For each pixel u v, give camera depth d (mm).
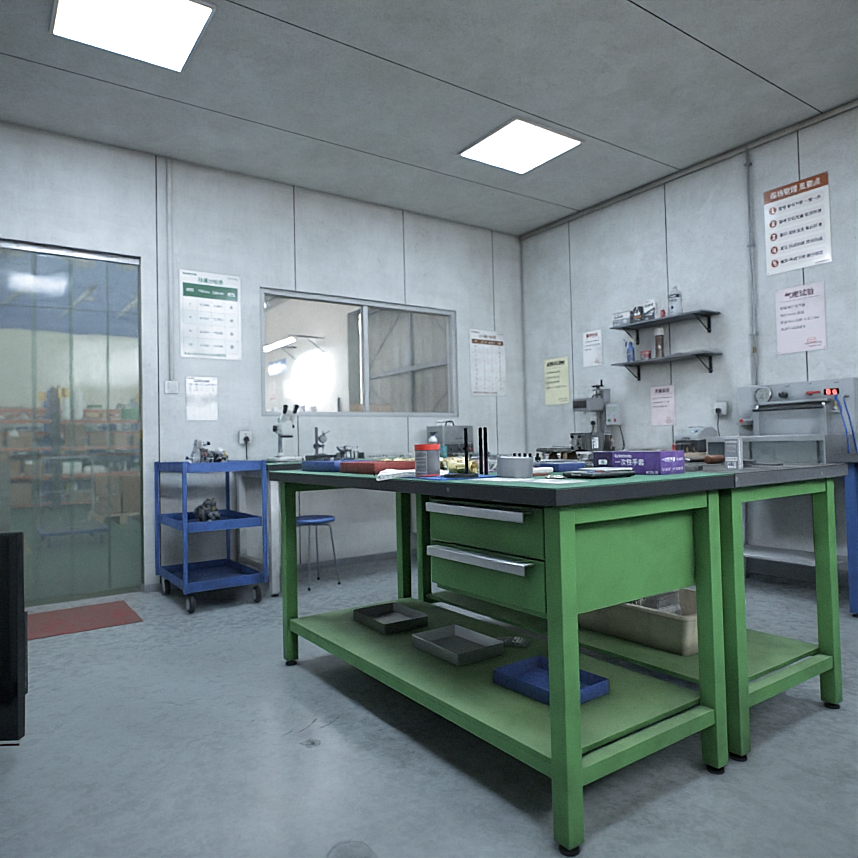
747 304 4390
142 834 1553
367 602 3791
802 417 3954
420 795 1696
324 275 5015
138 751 1982
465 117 3928
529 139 4202
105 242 4135
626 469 1738
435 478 1819
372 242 5275
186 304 4405
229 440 4543
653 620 2229
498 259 6055
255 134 4078
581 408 5088
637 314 4873
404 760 1885
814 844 1454
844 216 3896
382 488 1998
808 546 4071
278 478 2694
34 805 1692
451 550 1725
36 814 1650
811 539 4056
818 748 1898
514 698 1831
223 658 2841
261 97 3649
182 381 4375
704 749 1787
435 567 1835
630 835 1503
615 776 1768
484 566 1603
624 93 3698
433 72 3443
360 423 5148
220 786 1765
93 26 2983
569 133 4164
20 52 3187
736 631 1832
